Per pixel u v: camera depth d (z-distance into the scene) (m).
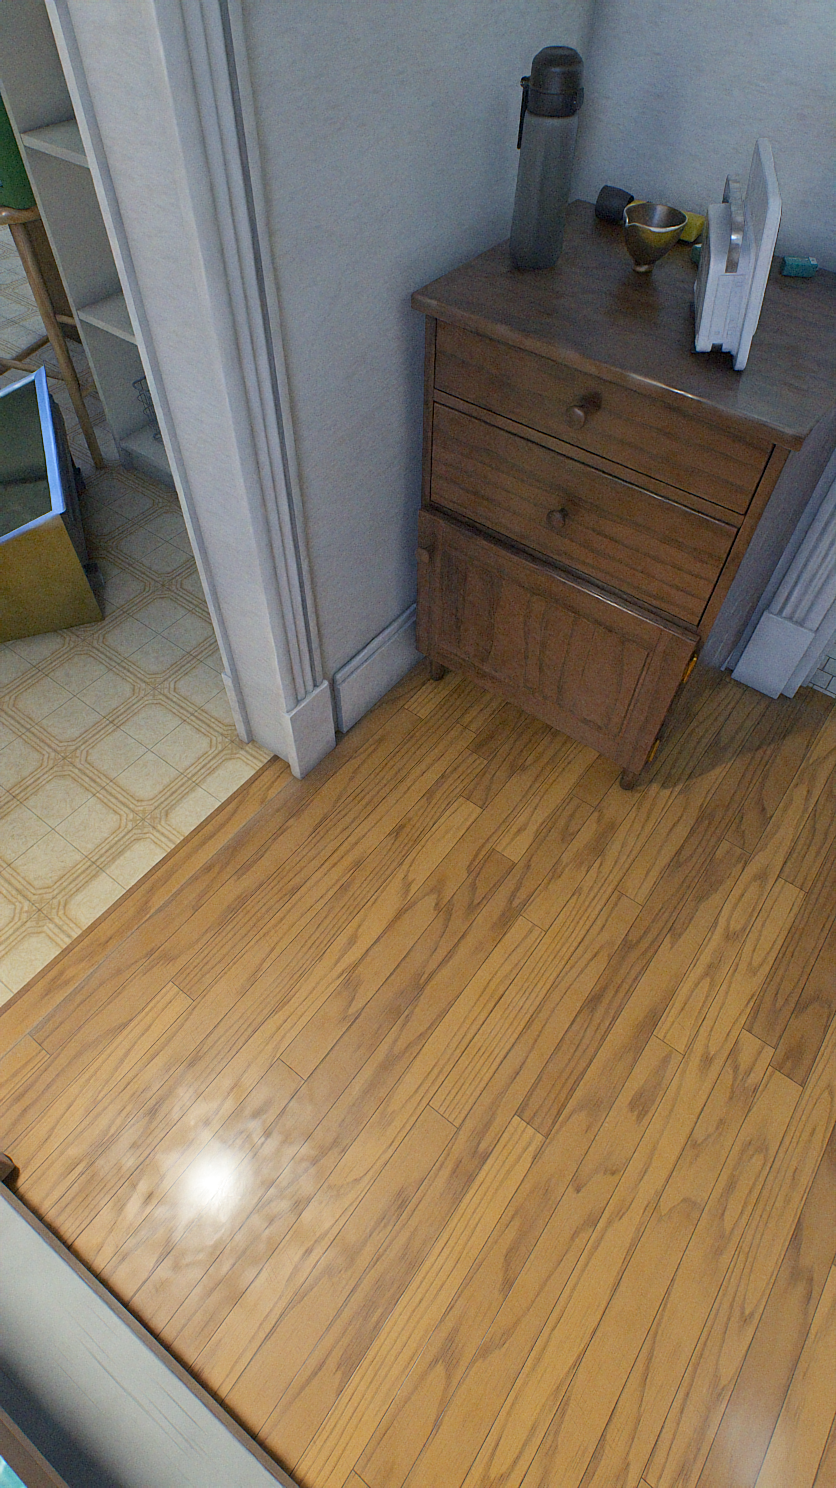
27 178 1.667
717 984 1.305
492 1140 1.153
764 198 0.836
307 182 0.869
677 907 1.388
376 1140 1.149
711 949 1.342
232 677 1.424
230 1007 1.261
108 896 1.373
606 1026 1.258
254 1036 1.235
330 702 1.470
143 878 1.396
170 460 1.072
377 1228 1.082
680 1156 1.146
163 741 1.582
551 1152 1.145
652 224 1.105
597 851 1.453
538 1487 0.928
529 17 1.026
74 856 1.419
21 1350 0.809
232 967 1.302
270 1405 0.967
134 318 0.918
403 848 1.446
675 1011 1.275
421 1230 1.082
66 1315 0.827
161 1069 1.201
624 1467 0.940
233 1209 1.092
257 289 0.863
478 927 1.355
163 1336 1.005
